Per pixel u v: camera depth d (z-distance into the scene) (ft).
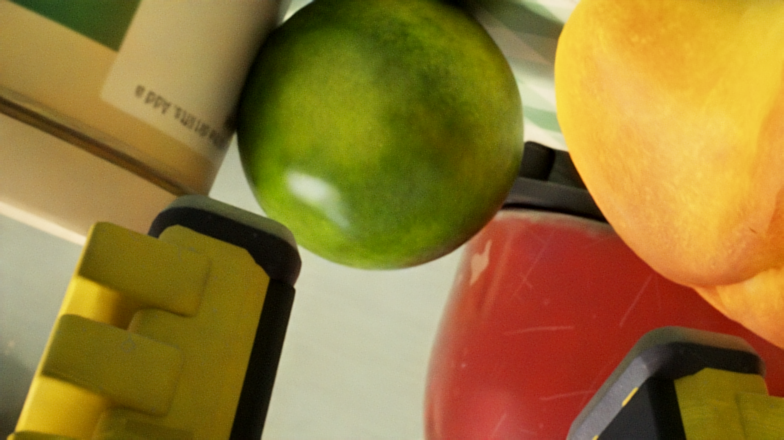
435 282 2.447
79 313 0.453
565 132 0.831
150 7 0.926
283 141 0.976
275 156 0.982
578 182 1.505
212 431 0.431
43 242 2.962
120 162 0.936
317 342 2.532
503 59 1.024
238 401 0.444
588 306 1.240
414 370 2.413
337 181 0.964
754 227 0.706
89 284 0.444
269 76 0.990
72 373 0.422
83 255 0.450
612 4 0.755
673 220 0.762
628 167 0.767
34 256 2.962
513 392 1.268
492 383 1.291
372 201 0.967
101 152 0.925
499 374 1.286
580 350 1.233
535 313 1.275
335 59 0.967
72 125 0.906
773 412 0.508
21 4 0.890
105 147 0.922
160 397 0.427
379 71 0.961
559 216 1.299
